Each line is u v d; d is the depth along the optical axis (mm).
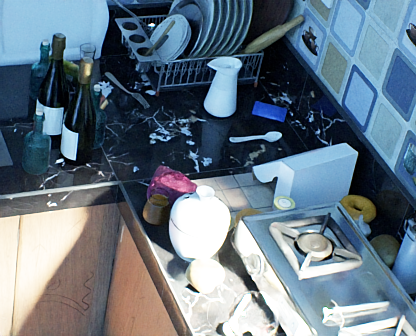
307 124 3072
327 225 2559
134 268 2767
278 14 3085
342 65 2883
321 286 2383
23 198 2645
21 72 3064
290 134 3018
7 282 2861
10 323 2977
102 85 3074
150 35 3179
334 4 2883
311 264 2438
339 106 2913
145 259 2594
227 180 2803
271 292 2400
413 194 2626
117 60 3193
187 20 3091
